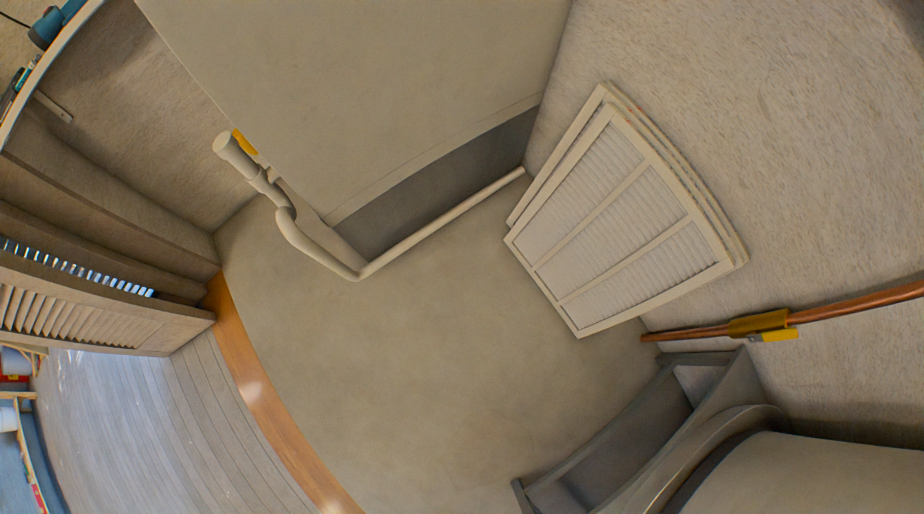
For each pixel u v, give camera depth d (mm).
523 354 779
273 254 861
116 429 639
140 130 411
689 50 261
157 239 550
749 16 144
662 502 340
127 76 289
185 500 593
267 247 867
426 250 857
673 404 713
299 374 766
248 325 802
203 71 175
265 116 273
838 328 177
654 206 450
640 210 480
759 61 173
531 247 788
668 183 400
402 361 779
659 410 713
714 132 310
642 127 407
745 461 258
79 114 231
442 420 735
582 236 631
